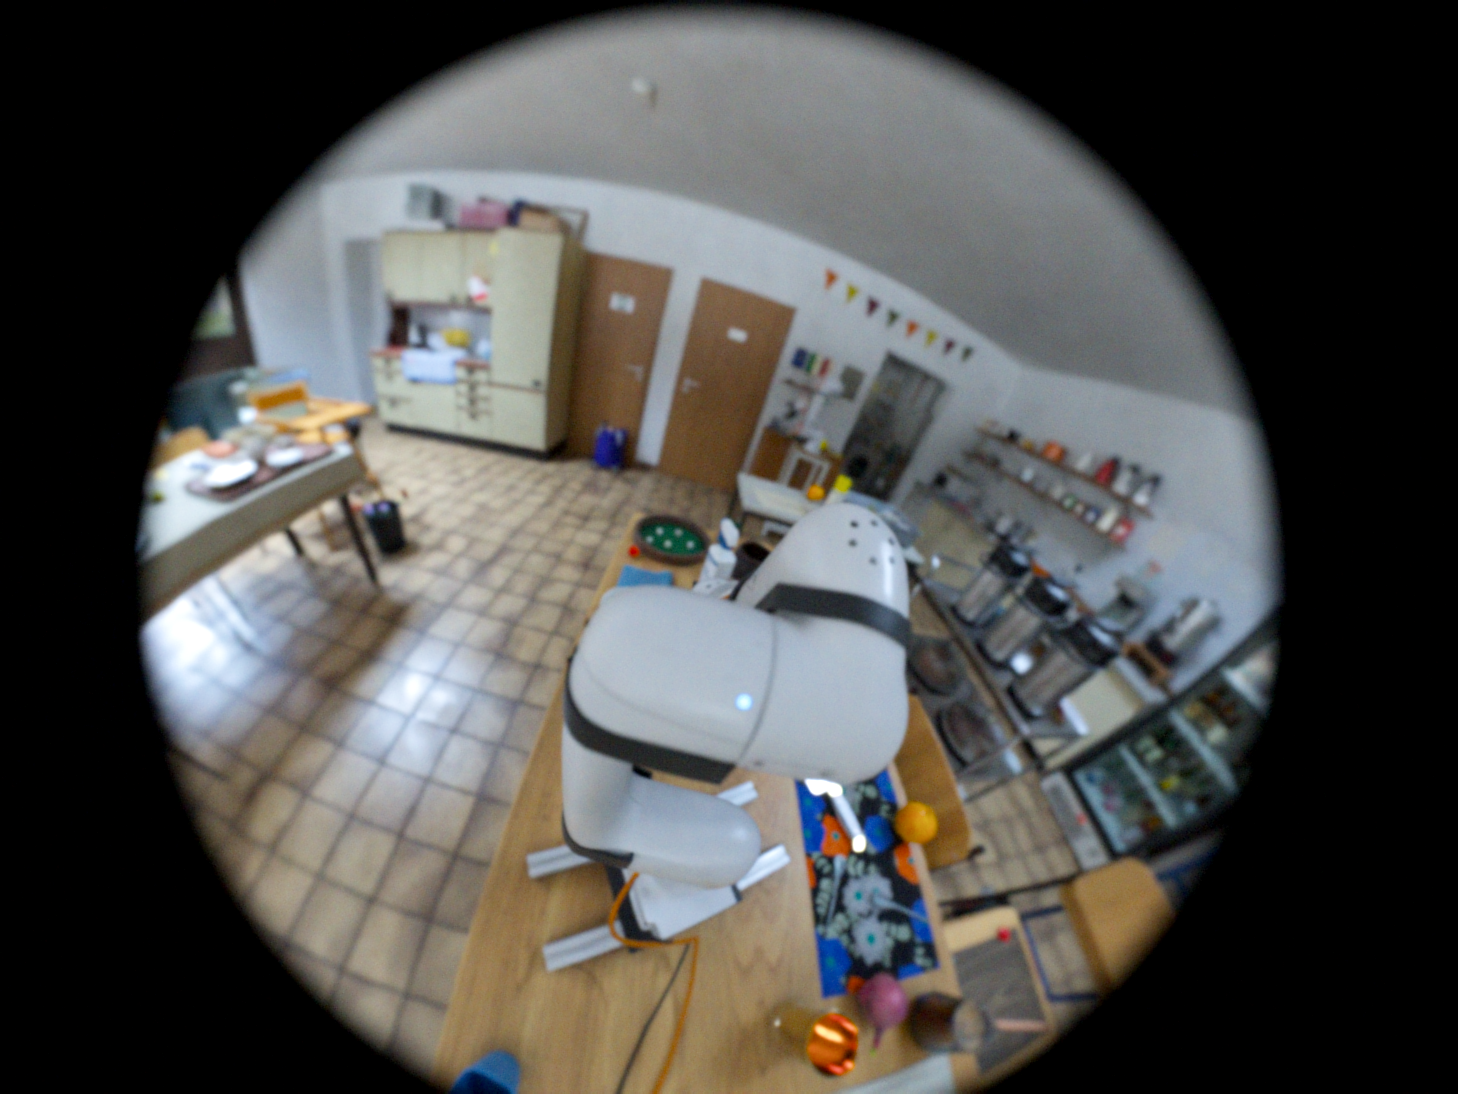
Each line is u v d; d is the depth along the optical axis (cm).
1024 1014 35.8
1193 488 119.0
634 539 106.3
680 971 31.4
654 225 217.2
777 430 326.6
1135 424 157.6
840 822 53.0
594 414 321.7
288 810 60.1
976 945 49.9
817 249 226.0
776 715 12.5
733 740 12.6
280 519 77.4
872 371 290.1
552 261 194.5
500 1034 20.2
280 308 169.3
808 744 12.6
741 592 29.5
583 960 29.7
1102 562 181.6
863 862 48.4
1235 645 71.4
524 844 38.8
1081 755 144.6
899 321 257.8
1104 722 129.6
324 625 111.2
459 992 22.1
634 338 276.6
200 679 66.9
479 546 187.8
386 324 263.7
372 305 254.0
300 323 196.3
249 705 73.2
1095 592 184.2
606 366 292.1
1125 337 116.5
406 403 253.5
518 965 26.9
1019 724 73.6
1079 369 191.0
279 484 74.9
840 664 13.6
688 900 32.0
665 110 99.9
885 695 13.4
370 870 61.4
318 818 63.6
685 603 14.2
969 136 64.5
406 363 228.7
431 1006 43.6
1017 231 100.3
